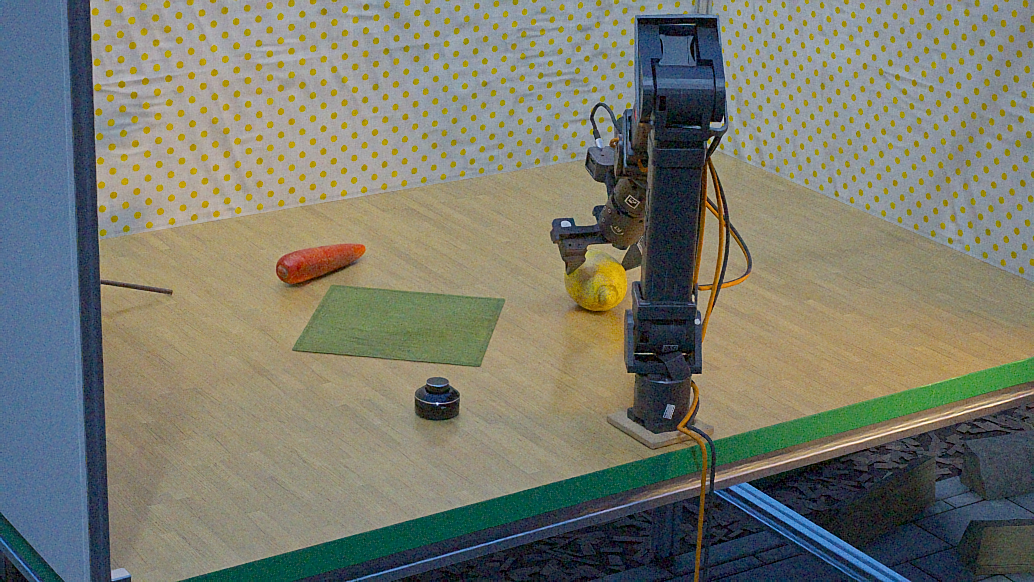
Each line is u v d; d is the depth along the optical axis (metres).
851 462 3.976
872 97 2.984
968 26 2.806
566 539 3.638
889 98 2.956
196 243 2.809
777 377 2.449
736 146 3.258
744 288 2.723
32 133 1.807
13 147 1.852
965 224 2.873
